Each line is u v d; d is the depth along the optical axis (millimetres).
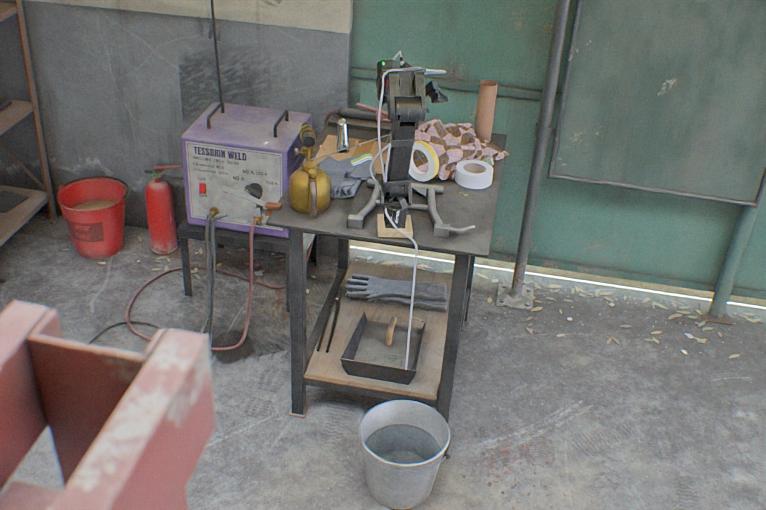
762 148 2795
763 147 2793
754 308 3325
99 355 626
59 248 3384
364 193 2408
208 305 3010
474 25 2903
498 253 3353
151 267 3313
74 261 3313
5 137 3435
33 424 661
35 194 3463
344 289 2926
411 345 2719
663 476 2536
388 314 2856
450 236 2239
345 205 2344
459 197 2423
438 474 2499
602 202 3170
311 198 2185
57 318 664
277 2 2928
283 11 2942
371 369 2537
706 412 2791
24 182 3540
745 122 2759
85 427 673
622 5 2635
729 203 2916
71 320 3000
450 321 2371
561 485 2487
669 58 2696
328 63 3016
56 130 3372
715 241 3169
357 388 2572
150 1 3008
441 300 2898
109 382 640
